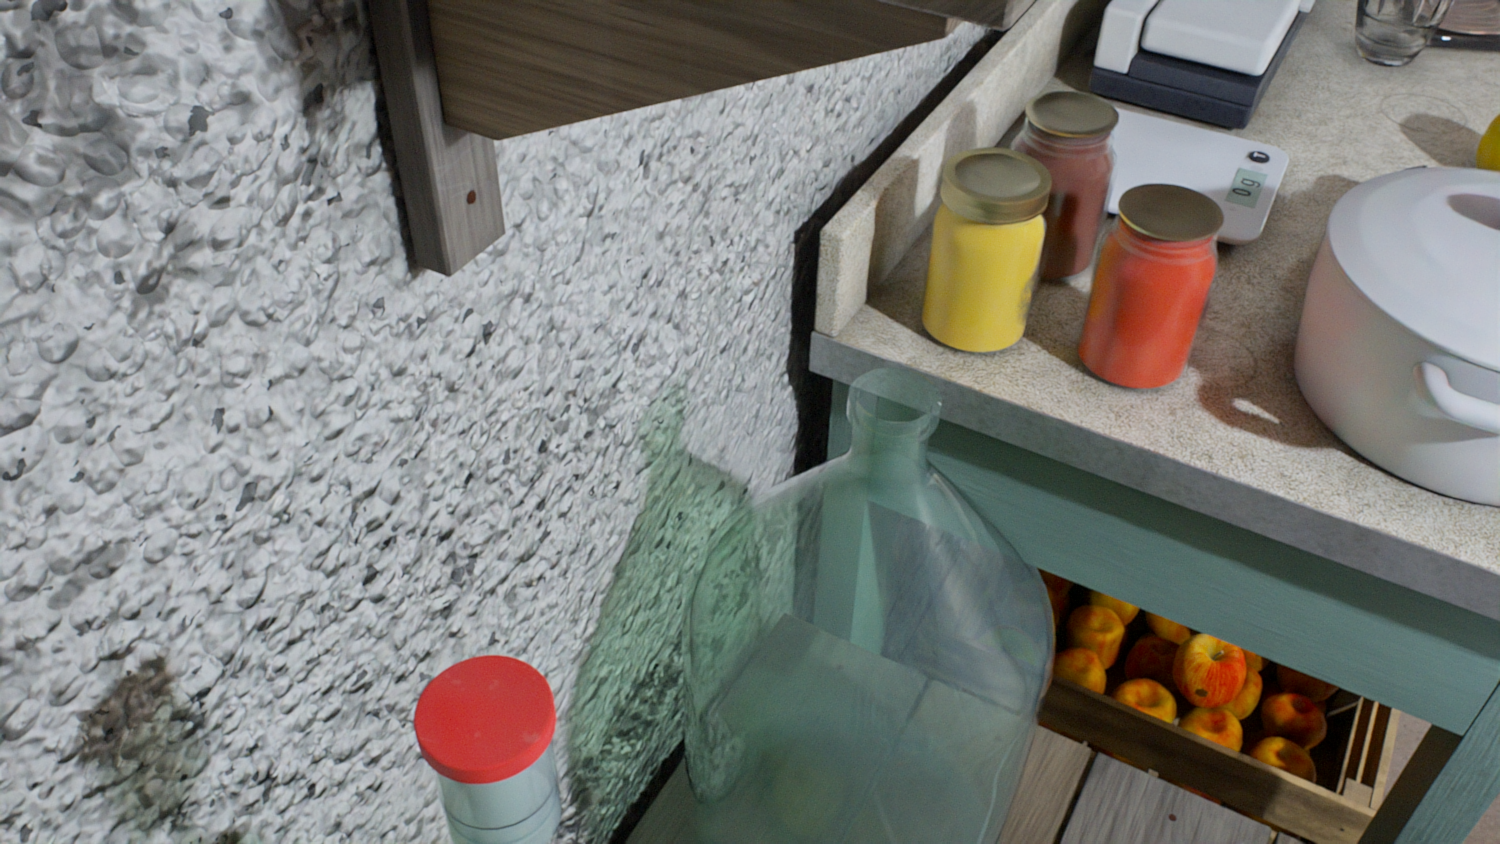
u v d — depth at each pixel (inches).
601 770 37.02
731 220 32.54
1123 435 34.58
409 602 25.35
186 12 16.26
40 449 16.35
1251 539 35.11
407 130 19.66
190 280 17.70
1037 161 35.21
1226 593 36.66
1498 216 32.93
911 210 39.71
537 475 28.07
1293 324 38.39
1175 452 34.11
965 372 36.45
